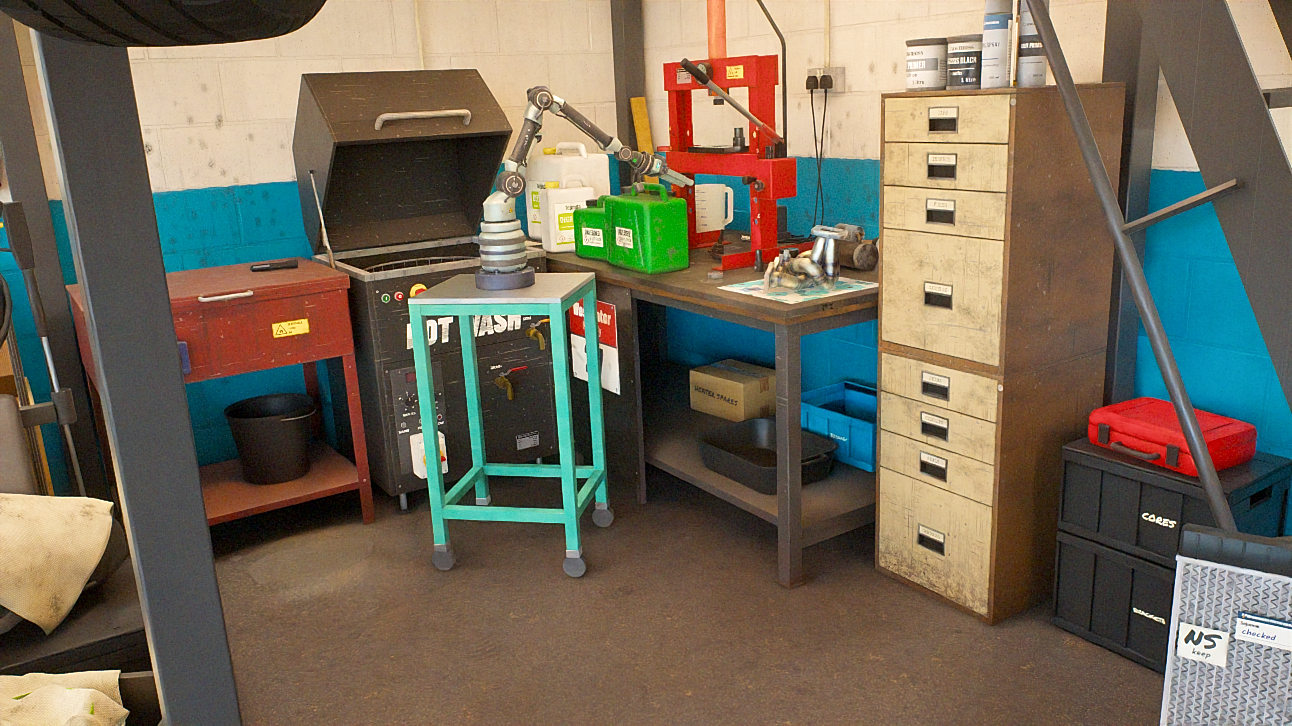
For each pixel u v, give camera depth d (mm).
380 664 2565
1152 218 2012
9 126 3197
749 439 3464
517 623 2734
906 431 2732
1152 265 2725
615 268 3366
